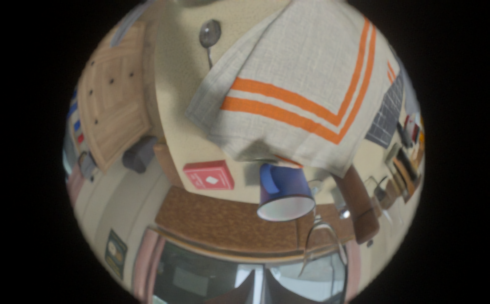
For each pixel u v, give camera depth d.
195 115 0.154
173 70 0.112
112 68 0.230
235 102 0.127
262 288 0.368
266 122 0.149
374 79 0.064
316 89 0.111
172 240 0.556
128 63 0.380
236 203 0.824
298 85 0.113
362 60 0.057
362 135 0.130
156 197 0.817
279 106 0.134
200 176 0.209
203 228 0.634
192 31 0.077
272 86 0.119
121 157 0.831
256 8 0.055
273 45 0.082
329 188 0.229
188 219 0.665
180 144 0.191
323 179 0.210
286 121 0.144
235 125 0.152
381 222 0.454
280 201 0.199
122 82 0.424
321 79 0.102
